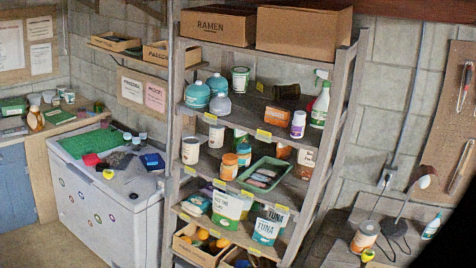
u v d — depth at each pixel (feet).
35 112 7.219
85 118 8.030
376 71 3.847
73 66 9.772
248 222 4.317
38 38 9.031
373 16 3.885
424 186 2.484
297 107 4.226
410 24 3.442
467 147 2.499
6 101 8.136
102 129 7.770
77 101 9.095
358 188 3.904
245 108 4.382
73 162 6.274
